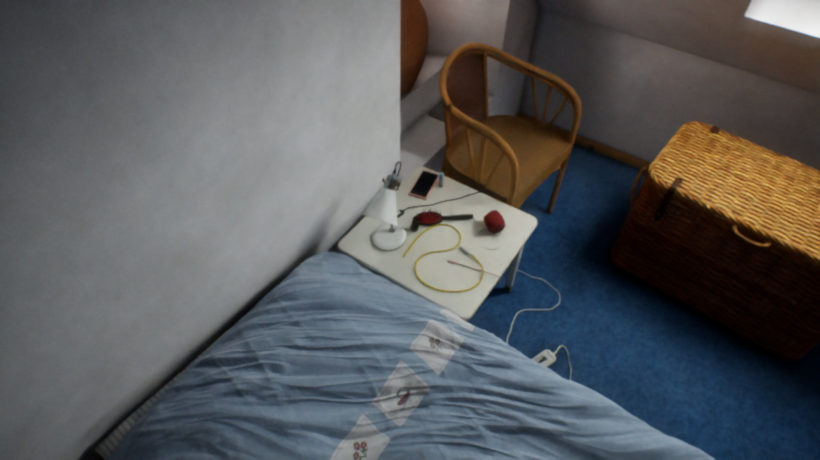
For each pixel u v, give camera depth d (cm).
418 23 200.5
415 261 178.7
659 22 218.0
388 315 147.1
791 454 178.3
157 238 116.8
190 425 119.9
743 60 214.8
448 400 134.7
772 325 195.1
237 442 117.0
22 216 88.4
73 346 109.7
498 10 228.6
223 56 110.2
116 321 117.0
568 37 260.7
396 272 175.4
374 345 136.8
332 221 179.8
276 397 124.7
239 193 133.5
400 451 125.3
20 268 92.1
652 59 243.1
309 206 163.6
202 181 120.9
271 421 120.4
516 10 235.7
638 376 198.8
